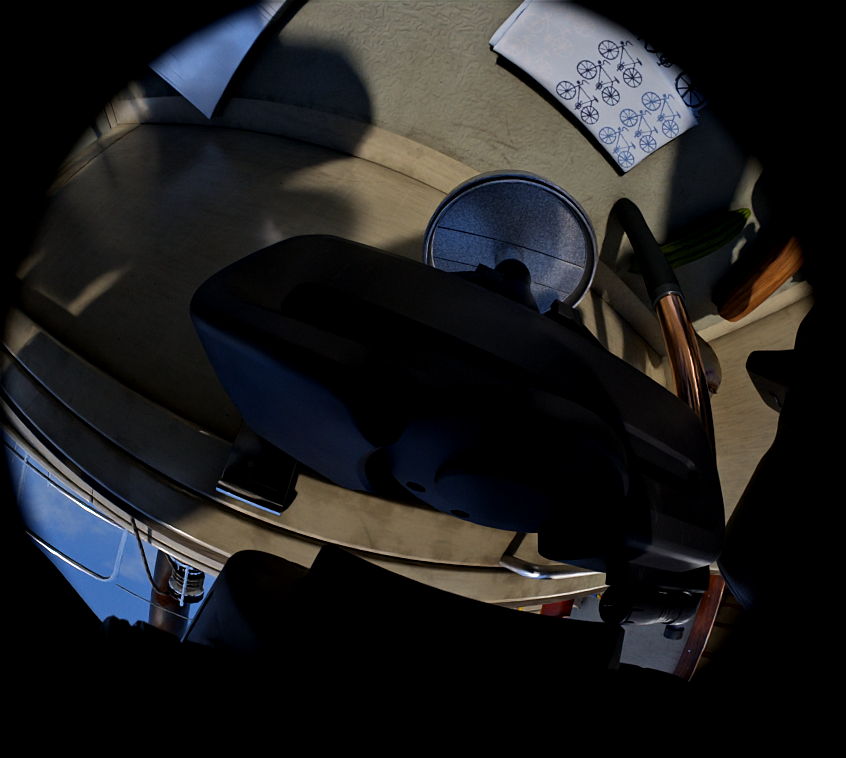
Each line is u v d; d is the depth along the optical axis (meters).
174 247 0.152
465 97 0.164
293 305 0.065
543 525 0.063
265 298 0.059
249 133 0.215
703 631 0.259
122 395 0.102
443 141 0.217
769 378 0.084
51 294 0.091
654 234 0.215
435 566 0.141
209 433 0.121
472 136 0.203
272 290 0.062
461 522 0.154
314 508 0.129
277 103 0.184
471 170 0.243
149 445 0.103
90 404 0.090
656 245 0.154
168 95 0.134
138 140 0.153
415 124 0.204
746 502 0.072
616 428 0.061
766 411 0.173
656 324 0.338
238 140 0.206
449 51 0.122
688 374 0.111
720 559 0.071
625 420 0.060
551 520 0.059
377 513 0.140
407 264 0.086
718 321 0.257
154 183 0.154
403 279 0.078
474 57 0.123
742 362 0.229
